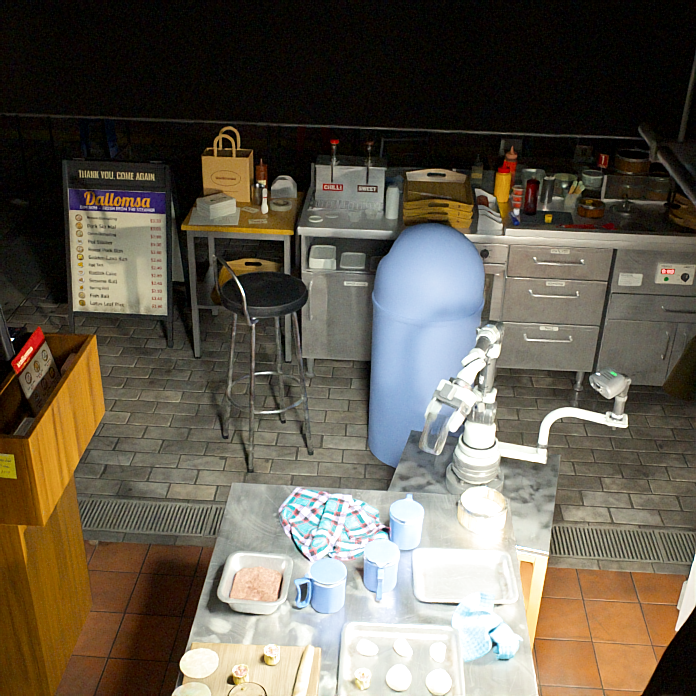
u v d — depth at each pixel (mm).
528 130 1474
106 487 3937
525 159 5544
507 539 2443
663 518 3841
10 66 1474
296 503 2549
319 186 4565
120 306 4955
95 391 2831
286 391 4648
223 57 1448
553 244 4262
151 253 4870
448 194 4490
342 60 1439
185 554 3583
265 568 2272
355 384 4722
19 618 2625
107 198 4806
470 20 1399
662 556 3633
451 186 4594
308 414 4077
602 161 5039
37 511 2429
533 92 1445
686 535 3746
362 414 4475
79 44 1451
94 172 4777
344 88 1460
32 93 1494
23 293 5550
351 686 2009
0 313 2476
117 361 4868
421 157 7554
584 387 4746
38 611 2804
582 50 1410
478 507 2515
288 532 2437
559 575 3526
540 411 4535
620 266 4307
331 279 4436
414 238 3708
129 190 4781
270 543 2408
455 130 1482
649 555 3643
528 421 4454
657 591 3463
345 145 8339
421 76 1443
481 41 1412
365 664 2063
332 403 4556
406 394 3899
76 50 1456
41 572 2812
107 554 3572
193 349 5003
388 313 3770
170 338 4978
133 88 1480
